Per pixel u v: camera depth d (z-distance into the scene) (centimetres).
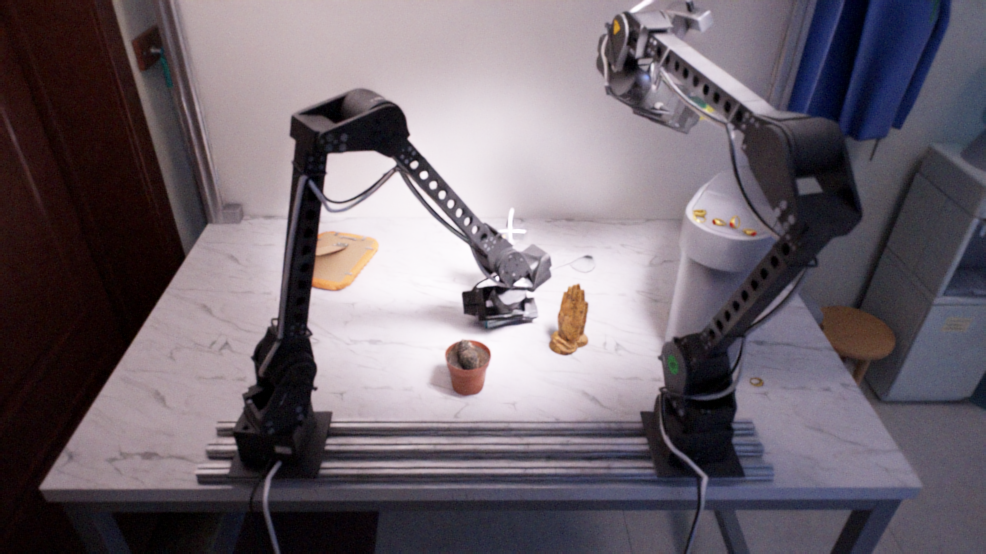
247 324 139.3
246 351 132.5
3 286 134.8
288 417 103.4
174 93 164.7
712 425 105.0
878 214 243.9
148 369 127.9
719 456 108.5
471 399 122.9
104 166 155.2
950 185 212.6
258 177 169.1
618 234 171.1
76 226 160.6
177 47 146.8
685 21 110.6
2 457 135.1
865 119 209.0
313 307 144.3
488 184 171.3
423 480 107.7
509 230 127.8
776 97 155.4
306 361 101.7
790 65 152.1
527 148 165.9
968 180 204.9
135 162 154.8
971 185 203.7
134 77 154.0
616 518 207.7
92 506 109.7
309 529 202.3
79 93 145.4
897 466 112.0
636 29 102.6
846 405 123.3
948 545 202.0
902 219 236.1
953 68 214.0
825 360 133.3
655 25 101.4
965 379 240.8
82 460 110.1
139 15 156.4
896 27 195.4
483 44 151.4
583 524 205.7
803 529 205.6
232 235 167.5
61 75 143.1
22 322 140.5
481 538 201.2
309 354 103.7
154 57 160.4
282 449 104.9
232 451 110.2
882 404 249.5
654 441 112.1
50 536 149.8
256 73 154.3
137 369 127.8
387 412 119.9
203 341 134.7
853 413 121.7
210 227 170.5
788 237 78.9
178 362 129.6
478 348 124.7
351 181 170.2
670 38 100.5
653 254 163.7
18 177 139.3
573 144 165.5
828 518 209.0
